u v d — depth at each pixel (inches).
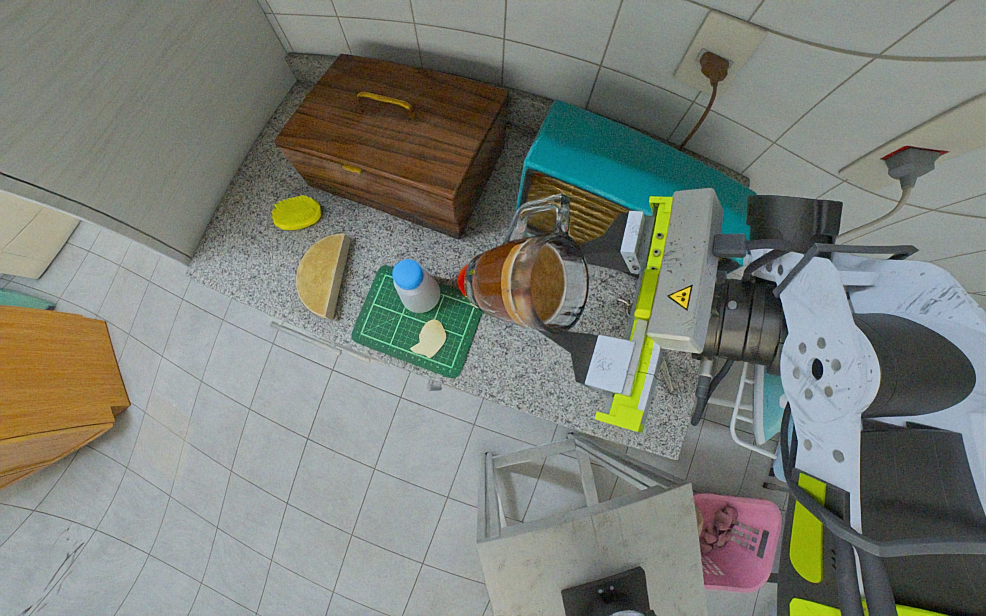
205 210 23.46
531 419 54.52
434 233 23.50
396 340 21.99
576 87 20.94
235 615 46.84
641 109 20.59
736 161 20.90
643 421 9.65
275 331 57.18
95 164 14.59
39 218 56.82
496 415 54.65
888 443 4.97
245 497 51.43
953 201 16.33
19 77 12.33
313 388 55.35
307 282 21.68
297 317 22.39
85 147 14.07
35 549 49.01
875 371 4.62
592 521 21.00
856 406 4.85
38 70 12.58
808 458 5.82
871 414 4.98
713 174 16.26
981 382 4.81
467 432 54.14
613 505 22.00
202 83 18.42
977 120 13.04
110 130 14.68
